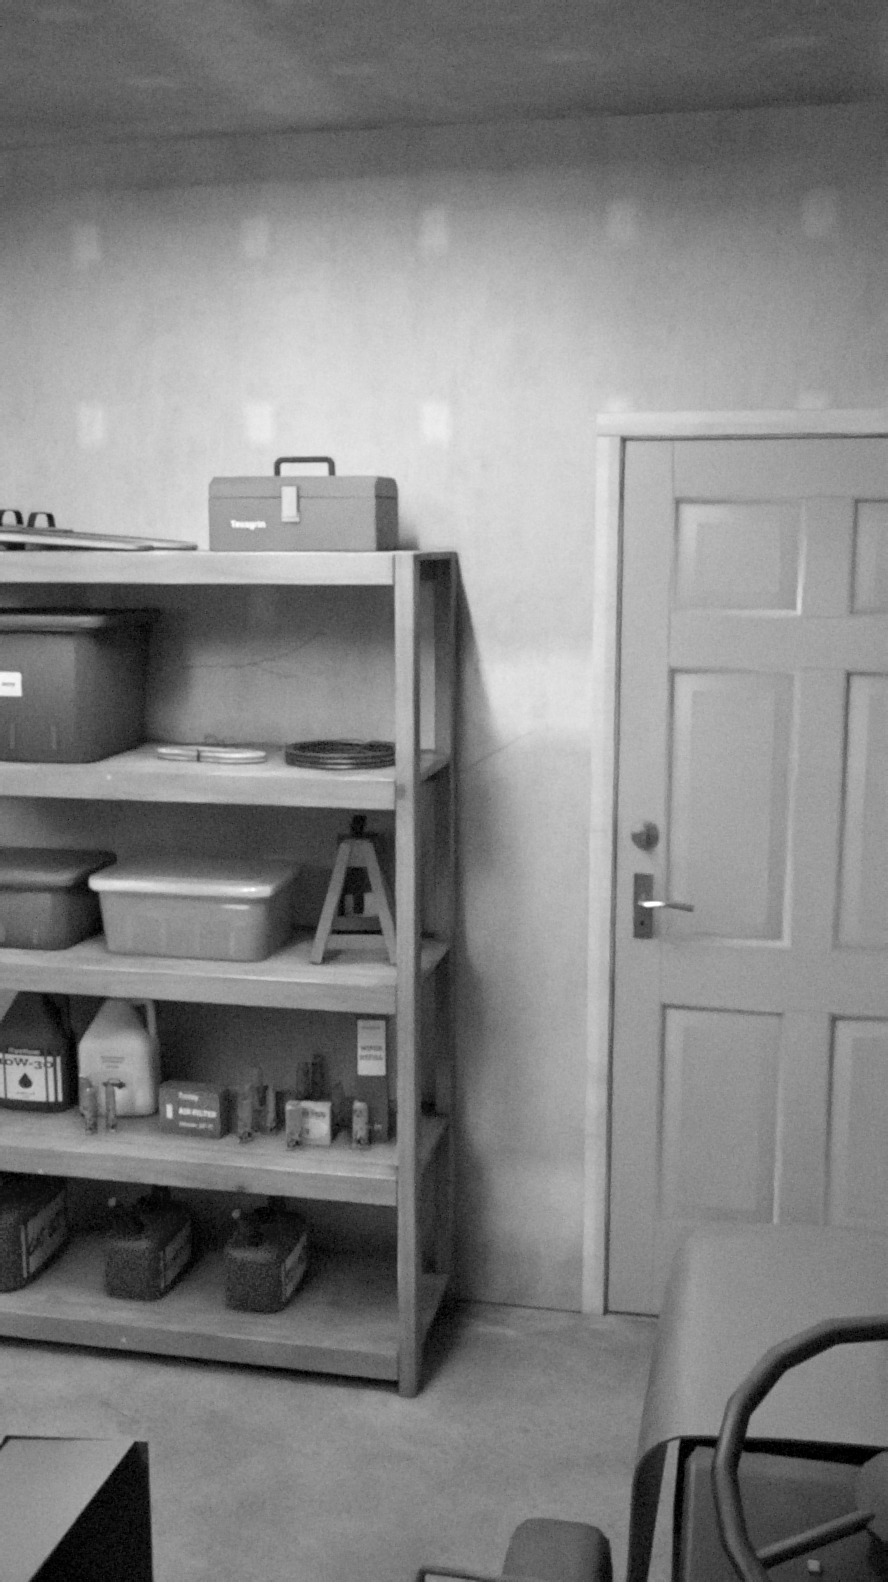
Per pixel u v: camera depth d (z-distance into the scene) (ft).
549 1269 11.898
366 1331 10.969
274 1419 10.446
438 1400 10.677
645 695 11.018
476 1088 11.774
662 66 9.302
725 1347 5.872
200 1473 9.845
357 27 8.591
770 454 10.569
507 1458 10.006
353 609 11.347
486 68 9.344
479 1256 12.001
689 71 9.402
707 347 10.530
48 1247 11.904
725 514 10.721
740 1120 11.408
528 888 11.426
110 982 10.645
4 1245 11.449
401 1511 9.462
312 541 10.231
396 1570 8.923
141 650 11.319
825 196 10.218
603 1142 11.597
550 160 10.537
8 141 11.084
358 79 9.571
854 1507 4.998
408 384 10.989
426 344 10.917
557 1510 9.473
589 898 11.297
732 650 10.841
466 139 10.628
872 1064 11.137
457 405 10.943
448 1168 11.686
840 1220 11.385
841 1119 11.263
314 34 8.711
